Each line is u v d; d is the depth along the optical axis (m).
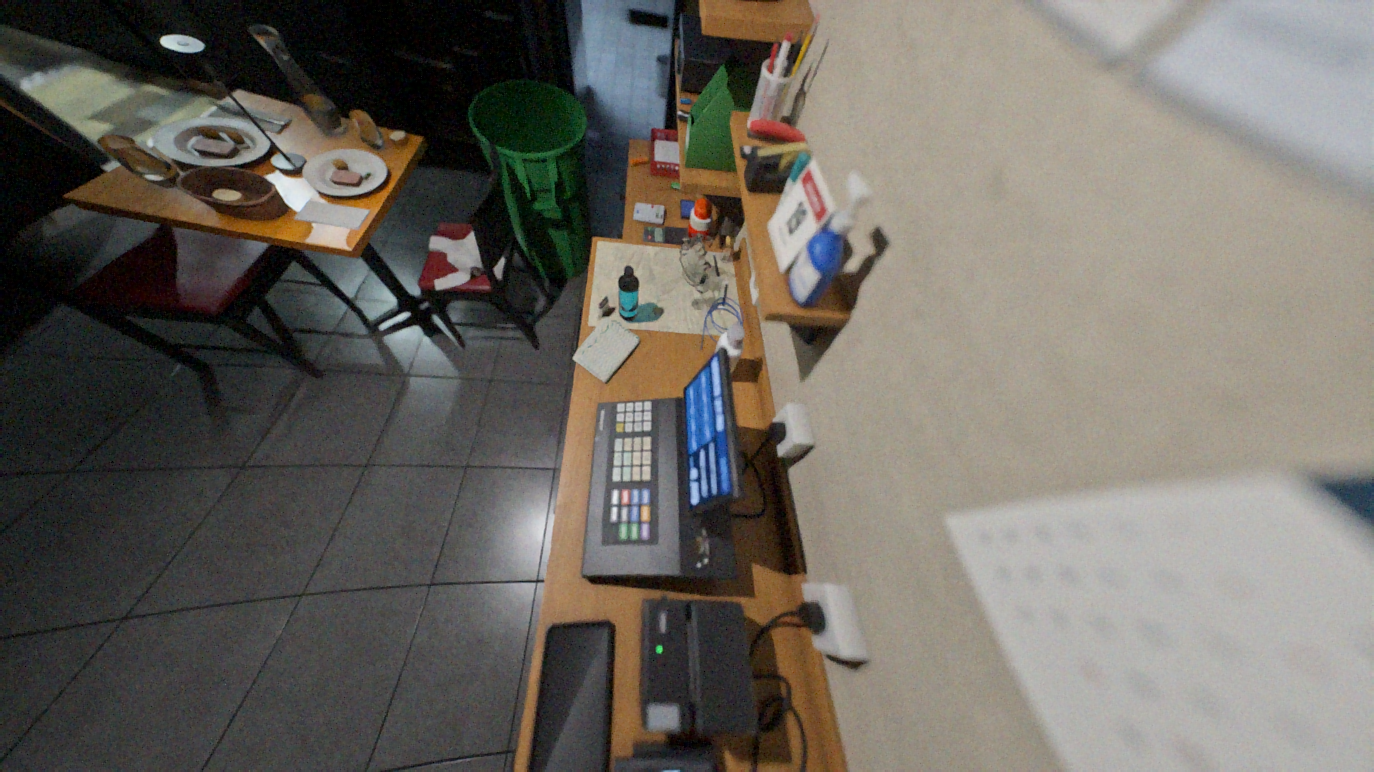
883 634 0.493
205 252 1.562
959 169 0.414
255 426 1.706
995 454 0.359
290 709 1.296
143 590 1.431
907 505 0.454
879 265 0.520
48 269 1.984
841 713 0.584
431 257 1.680
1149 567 0.277
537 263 2.194
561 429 1.823
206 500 1.562
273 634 1.378
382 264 1.791
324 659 1.350
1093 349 0.302
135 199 1.270
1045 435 0.325
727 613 0.573
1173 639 0.271
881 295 0.512
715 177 1.050
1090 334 0.304
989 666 0.368
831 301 0.587
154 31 2.463
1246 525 0.248
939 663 0.416
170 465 1.616
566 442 0.813
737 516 0.748
